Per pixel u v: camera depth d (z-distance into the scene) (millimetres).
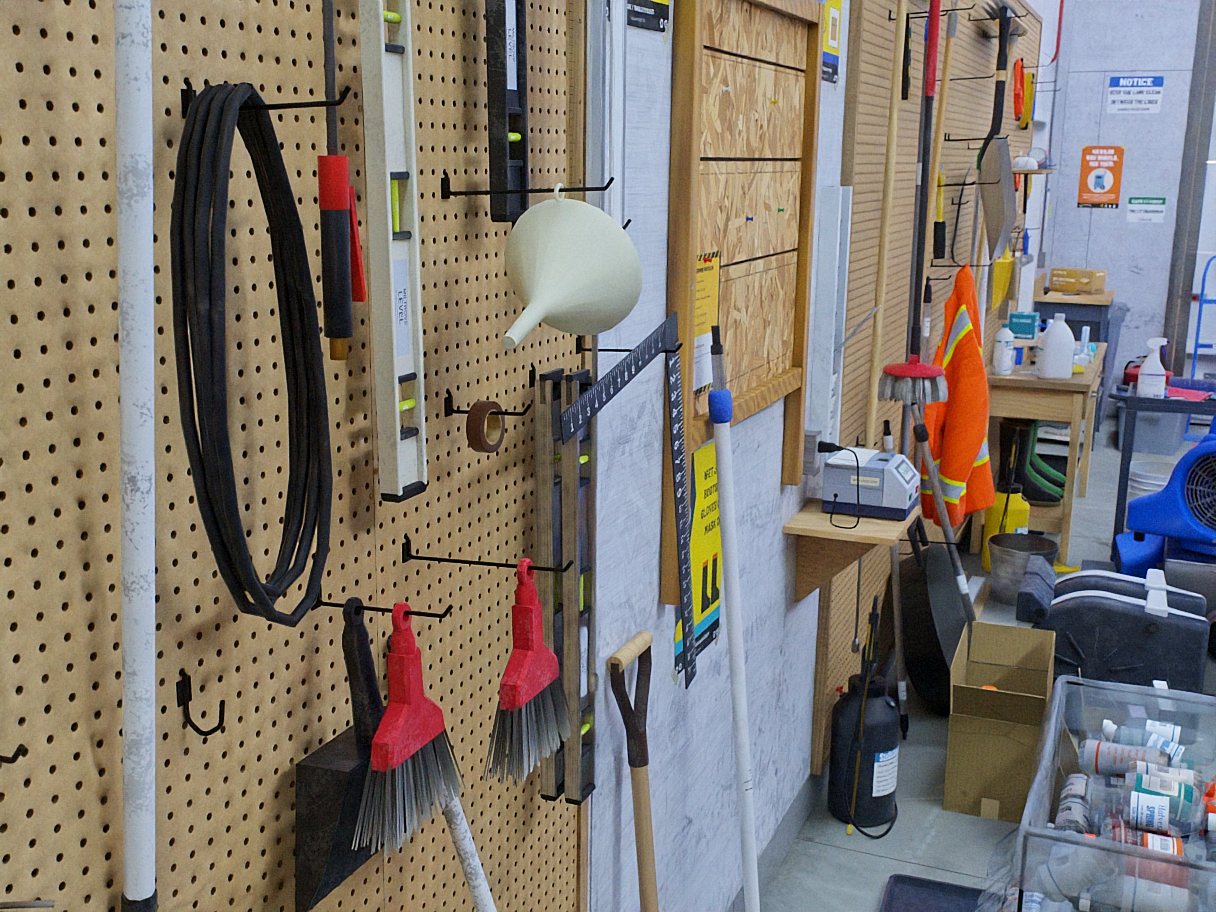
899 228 4102
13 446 989
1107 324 9118
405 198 1376
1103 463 8331
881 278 3577
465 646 1692
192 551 1186
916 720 4489
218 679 1245
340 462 1389
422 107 1469
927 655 4323
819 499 3486
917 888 3451
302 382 1218
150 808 1113
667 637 2512
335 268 1148
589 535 1833
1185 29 9129
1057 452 8626
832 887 3458
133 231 987
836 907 3367
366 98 1313
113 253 1062
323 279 1156
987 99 5610
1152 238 9466
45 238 998
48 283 1004
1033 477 6546
